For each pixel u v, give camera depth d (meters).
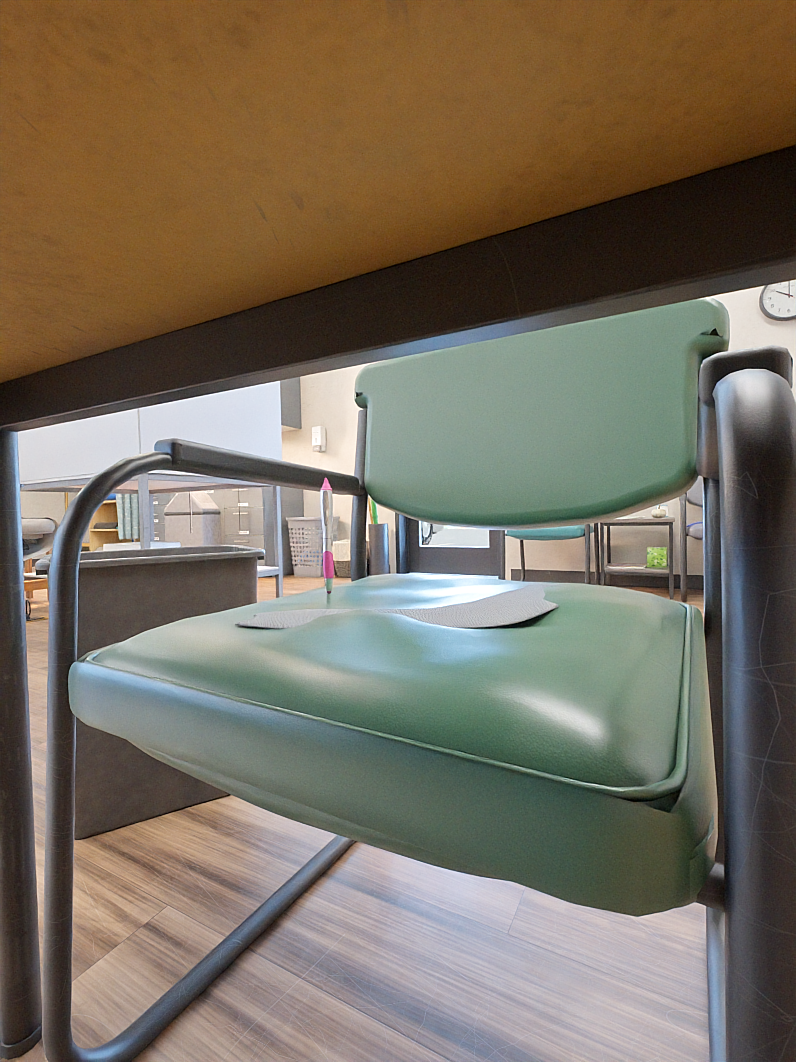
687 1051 0.522
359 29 0.145
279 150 0.192
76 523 0.477
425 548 4.578
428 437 0.810
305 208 0.229
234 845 0.866
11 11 0.137
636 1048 0.526
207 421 2.826
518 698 0.277
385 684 0.315
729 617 0.201
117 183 0.209
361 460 0.904
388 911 0.715
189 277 0.292
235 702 0.332
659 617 0.482
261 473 0.670
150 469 0.545
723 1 0.139
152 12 0.139
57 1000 0.461
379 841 0.289
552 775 0.233
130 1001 0.590
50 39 0.146
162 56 0.152
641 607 0.492
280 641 0.398
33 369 0.461
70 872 0.469
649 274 0.220
